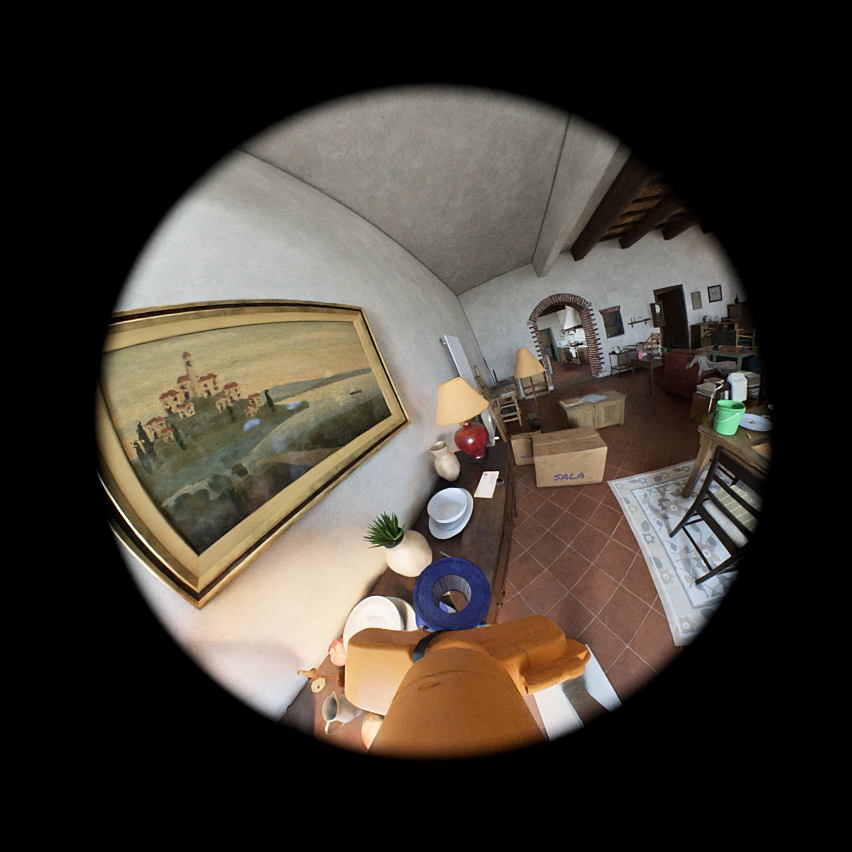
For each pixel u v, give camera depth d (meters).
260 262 0.297
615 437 1.491
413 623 0.289
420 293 1.707
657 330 1.799
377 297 0.975
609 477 1.137
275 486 0.337
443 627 0.101
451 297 3.377
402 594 0.432
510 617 0.606
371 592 0.457
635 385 2.055
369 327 0.780
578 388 3.392
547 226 1.342
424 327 1.548
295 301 0.417
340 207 0.661
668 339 1.890
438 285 2.648
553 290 2.922
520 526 1.298
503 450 1.126
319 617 0.270
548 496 1.436
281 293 0.406
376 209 0.879
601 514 0.906
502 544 0.654
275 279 0.372
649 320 1.841
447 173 0.608
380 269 1.065
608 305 2.351
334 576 0.393
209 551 0.123
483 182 0.727
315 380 0.515
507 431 3.222
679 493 0.472
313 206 0.447
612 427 1.664
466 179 0.689
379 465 0.748
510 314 3.769
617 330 2.621
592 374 3.645
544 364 3.967
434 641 0.071
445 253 2.056
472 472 1.054
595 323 2.760
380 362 0.824
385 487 0.743
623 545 0.582
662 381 1.444
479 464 1.103
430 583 0.155
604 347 2.895
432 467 1.128
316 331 0.528
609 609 0.324
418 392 1.187
